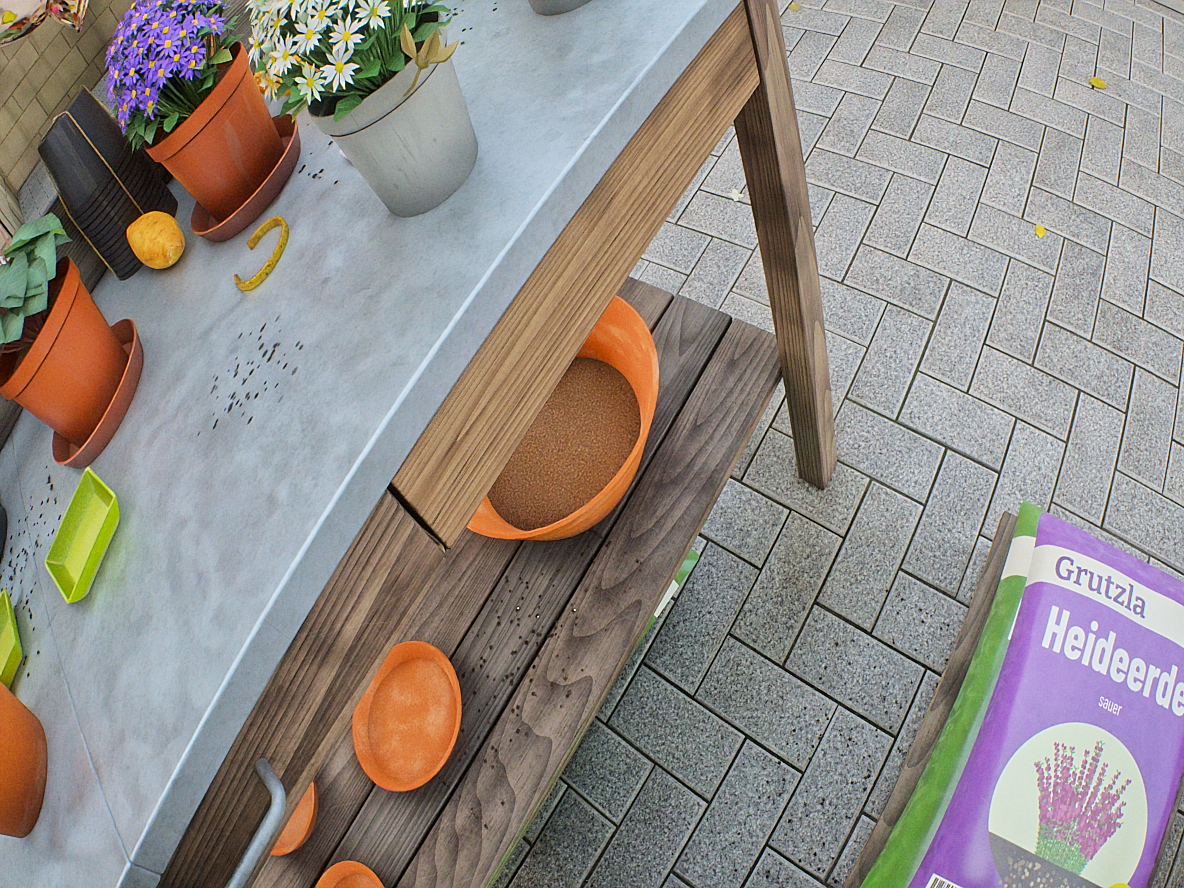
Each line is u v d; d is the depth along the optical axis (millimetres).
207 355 527
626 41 523
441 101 451
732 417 1062
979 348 1262
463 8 665
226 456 455
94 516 486
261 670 383
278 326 502
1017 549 878
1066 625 682
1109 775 585
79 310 497
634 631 959
